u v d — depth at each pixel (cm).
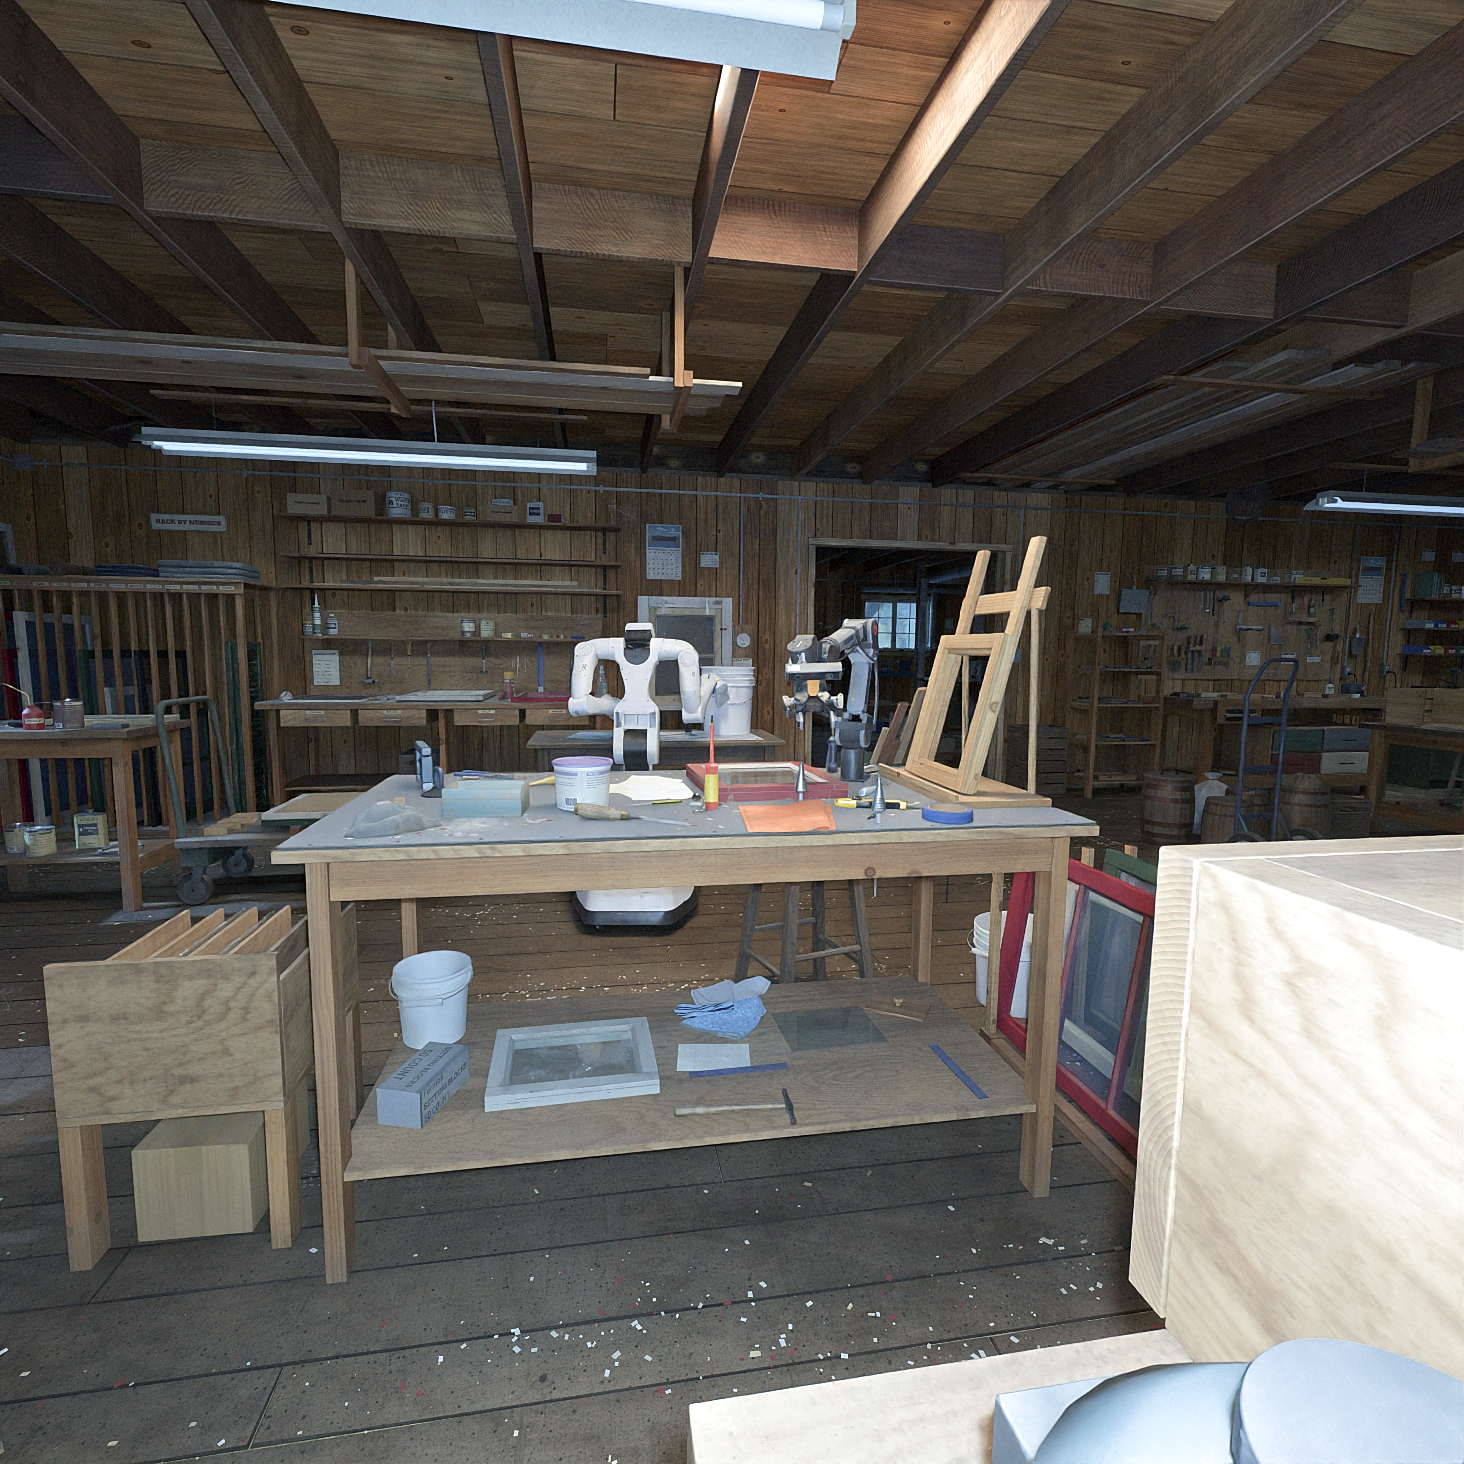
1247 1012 41.8
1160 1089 48.3
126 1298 144.5
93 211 289.0
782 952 243.0
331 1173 145.7
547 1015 211.3
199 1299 144.3
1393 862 44.9
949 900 381.3
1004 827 158.3
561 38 137.7
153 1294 145.4
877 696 211.2
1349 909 36.5
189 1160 157.3
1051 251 268.0
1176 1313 47.1
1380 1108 34.7
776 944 321.8
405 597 587.0
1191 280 285.4
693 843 146.7
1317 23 169.2
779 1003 219.9
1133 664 690.4
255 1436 119.6
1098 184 242.8
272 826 381.4
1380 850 47.7
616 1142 157.2
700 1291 147.2
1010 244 294.3
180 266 330.3
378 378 302.7
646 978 287.1
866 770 228.1
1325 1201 37.4
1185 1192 46.3
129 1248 156.3
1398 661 747.2
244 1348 134.3
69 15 199.0
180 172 249.1
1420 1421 19.3
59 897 372.2
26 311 364.6
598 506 603.9
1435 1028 32.4
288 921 195.7
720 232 274.8
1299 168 241.1
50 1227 161.8
